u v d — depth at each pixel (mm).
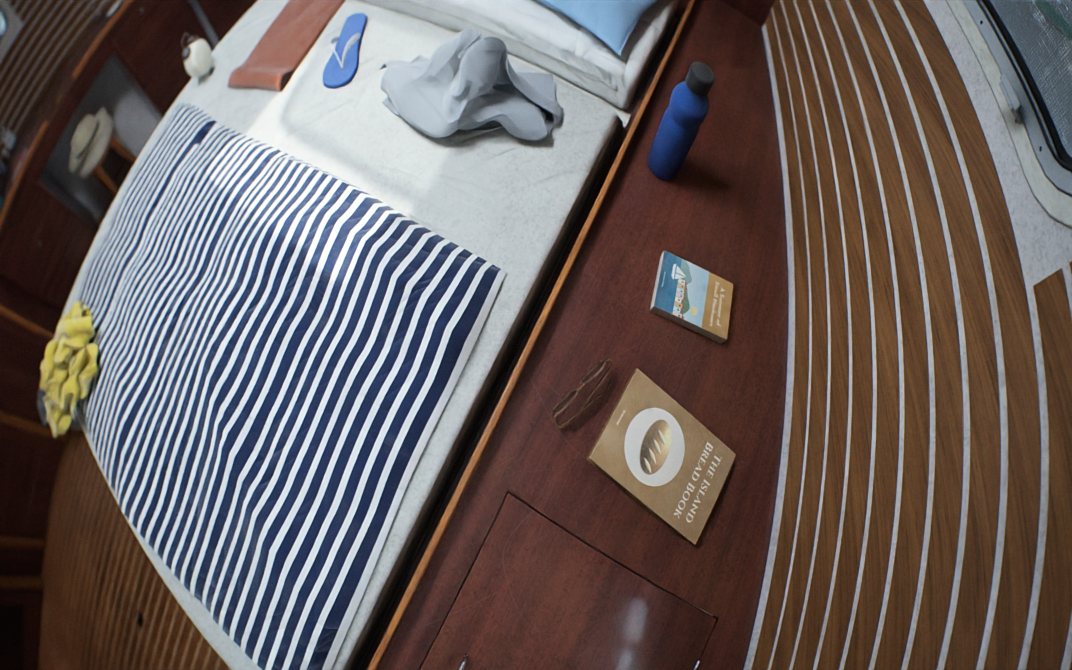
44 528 1026
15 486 821
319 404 640
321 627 534
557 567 624
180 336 655
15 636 658
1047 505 120
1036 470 144
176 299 673
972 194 271
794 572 532
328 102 853
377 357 666
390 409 642
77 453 1181
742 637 587
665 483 631
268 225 691
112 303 689
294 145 822
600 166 898
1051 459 126
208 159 775
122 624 1007
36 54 744
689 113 636
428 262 698
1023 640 99
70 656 877
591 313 732
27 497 905
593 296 740
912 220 396
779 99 867
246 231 701
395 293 663
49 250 1038
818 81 671
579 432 680
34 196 860
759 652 545
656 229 779
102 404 596
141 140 1582
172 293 679
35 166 816
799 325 693
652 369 709
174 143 794
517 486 656
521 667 580
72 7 824
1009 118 187
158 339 645
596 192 899
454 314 663
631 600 610
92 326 657
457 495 617
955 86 278
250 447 607
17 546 797
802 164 740
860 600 365
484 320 716
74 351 593
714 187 811
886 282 448
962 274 291
